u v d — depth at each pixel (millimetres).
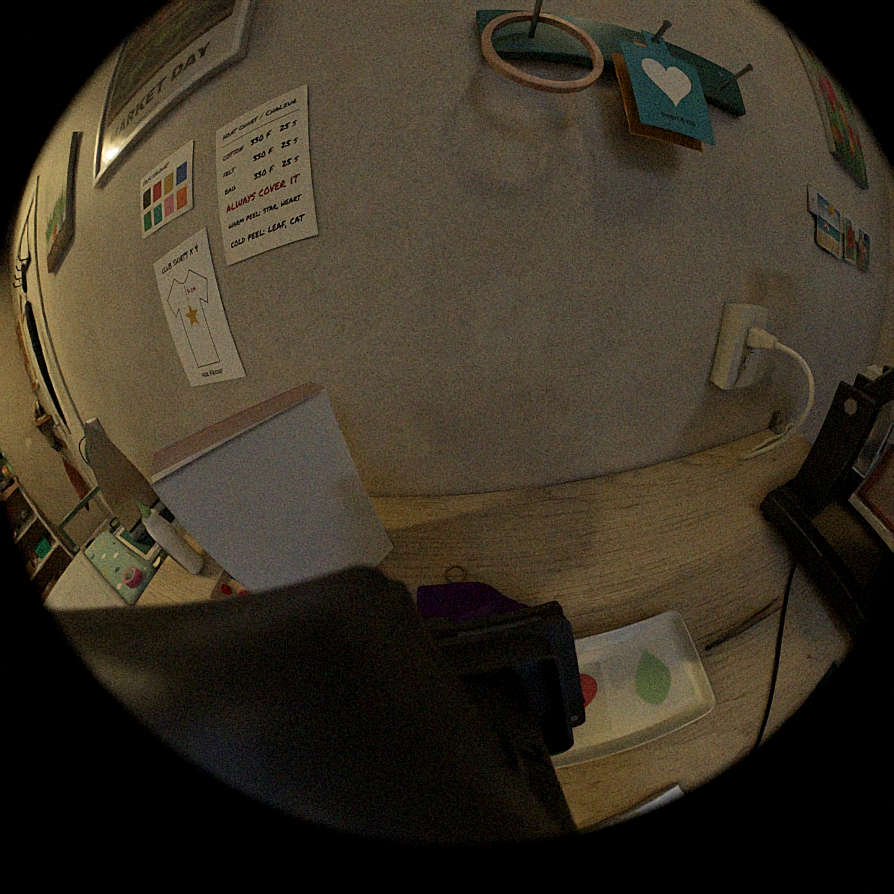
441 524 323
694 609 151
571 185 218
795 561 123
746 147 163
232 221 221
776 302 248
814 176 142
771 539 170
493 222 236
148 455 394
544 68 162
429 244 245
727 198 201
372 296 265
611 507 306
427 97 181
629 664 127
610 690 110
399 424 326
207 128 163
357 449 344
